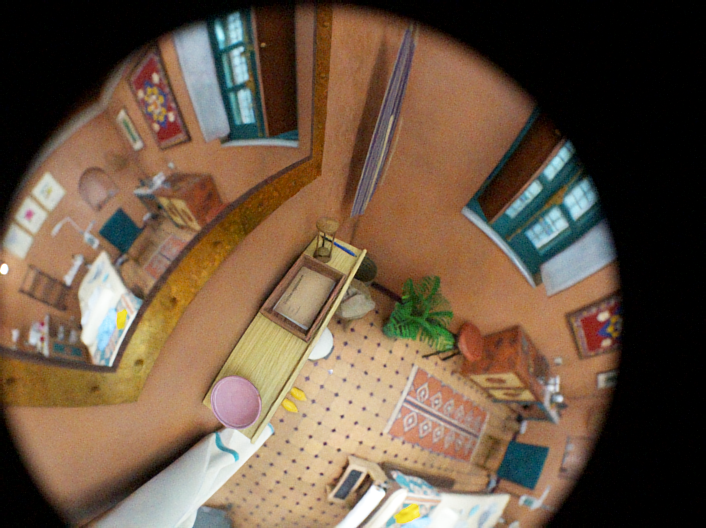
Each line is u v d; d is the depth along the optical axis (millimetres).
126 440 115
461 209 498
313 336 373
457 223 575
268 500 918
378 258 1212
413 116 266
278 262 355
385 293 1548
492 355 839
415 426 1137
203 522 542
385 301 1536
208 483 230
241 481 980
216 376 342
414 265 1039
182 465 199
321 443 1132
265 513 855
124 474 98
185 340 200
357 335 1428
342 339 1416
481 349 842
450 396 1204
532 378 481
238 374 344
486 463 827
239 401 317
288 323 375
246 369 348
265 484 983
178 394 225
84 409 56
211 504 837
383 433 1143
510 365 615
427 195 570
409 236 867
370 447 1105
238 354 358
